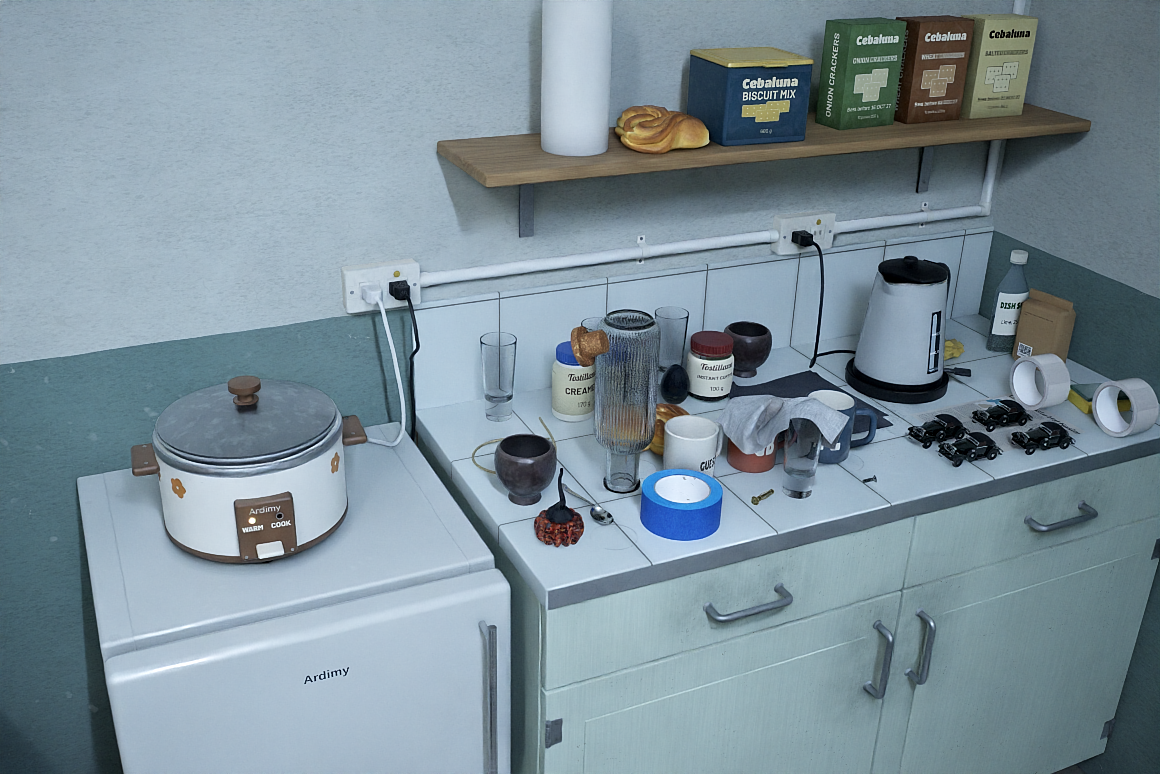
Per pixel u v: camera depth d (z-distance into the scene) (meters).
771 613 1.701
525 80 1.807
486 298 1.915
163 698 1.348
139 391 1.740
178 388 1.764
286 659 1.400
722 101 1.769
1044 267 2.247
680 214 2.026
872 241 2.231
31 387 1.669
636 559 1.555
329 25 1.648
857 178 2.162
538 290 1.951
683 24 1.884
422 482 1.726
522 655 1.630
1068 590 2.000
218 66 1.606
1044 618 2.002
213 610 1.426
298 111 1.677
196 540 1.489
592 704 1.618
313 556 1.540
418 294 1.842
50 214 1.588
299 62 1.650
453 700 1.538
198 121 1.623
